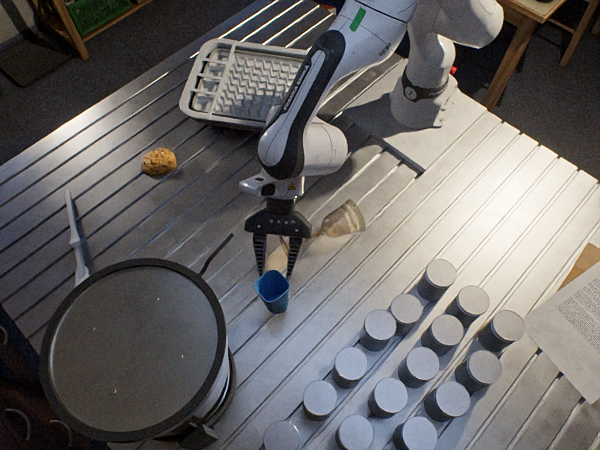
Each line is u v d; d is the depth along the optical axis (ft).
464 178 4.216
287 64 4.700
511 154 4.341
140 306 2.486
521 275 3.778
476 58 9.069
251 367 3.436
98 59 9.042
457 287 3.730
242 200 4.105
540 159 4.315
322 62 2.450
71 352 2.372
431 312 3.633
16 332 6.550
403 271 3.793
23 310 3.636
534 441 3.208
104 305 2.488
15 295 3.693
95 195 4.127
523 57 8.550
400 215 4.036
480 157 4.325
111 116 4.547
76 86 8.714
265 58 4.684
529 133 8.210
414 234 3.950
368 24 2.404
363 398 3.337
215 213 4.048
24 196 4.121
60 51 9.114
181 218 4.020
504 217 4.074
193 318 2.455
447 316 3.283
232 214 4.039
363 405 3.315
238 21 5.185
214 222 4.002
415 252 3.872
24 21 9.026
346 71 2.485
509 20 6.509
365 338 3.356
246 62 4.629
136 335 2.413
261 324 3.587
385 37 2.446
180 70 4.836
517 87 8.717
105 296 2.511
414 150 4.287
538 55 9.109
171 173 4.246
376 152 4.350
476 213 4.092
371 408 3.245
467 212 4.051
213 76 4.478
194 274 2.543
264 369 3.430
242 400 3.329
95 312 2.470
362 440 2.911
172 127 4.486
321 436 3.220
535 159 4.315
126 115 4.554
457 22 3.323
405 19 2.438
